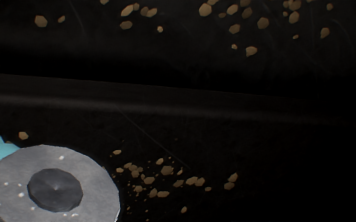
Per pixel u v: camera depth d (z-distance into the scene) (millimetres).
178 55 302
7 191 65
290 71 328
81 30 279
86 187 69
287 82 332
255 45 310
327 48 324
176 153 300
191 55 304
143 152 293
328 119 316
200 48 303
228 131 300
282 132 310
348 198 361
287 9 302
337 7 309
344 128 321
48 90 265
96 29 280
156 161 299
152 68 302
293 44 317
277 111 306
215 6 290
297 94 339
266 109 304
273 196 340
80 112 269
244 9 295
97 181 70
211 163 310
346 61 334
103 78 298
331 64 332
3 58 277
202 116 290
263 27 304
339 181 348
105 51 289
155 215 323
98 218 66
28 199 65
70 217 65
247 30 303
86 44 284
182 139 295
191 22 292
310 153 326
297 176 335
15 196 65
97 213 67
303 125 311
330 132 320
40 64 284
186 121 288
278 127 307
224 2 290
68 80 275
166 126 287
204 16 292
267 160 320
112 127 279
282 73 327
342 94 349
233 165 316
